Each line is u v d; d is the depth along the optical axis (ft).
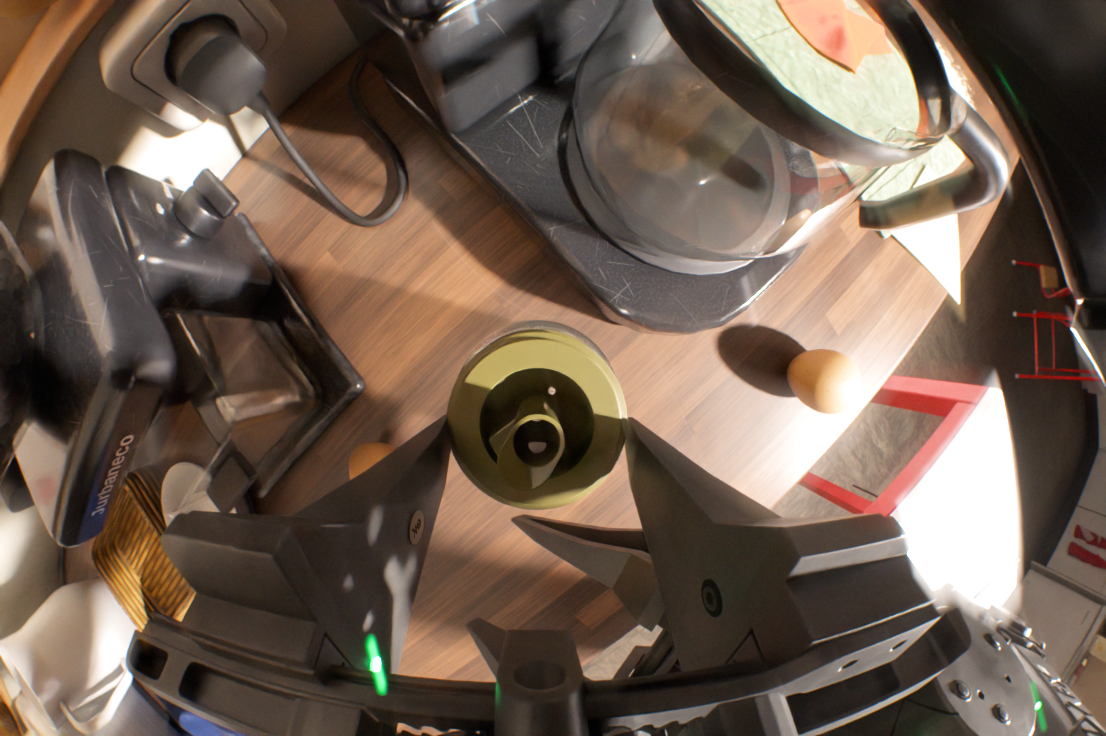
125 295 0.252
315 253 0.712
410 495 0.300
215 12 0.247
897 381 1.355
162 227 0.355
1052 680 0.322
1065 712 0.210
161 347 0.285
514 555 0.833
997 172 0.251
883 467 4.241
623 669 0.466
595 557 0.477
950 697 0.192
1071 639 3.050
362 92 0.667
